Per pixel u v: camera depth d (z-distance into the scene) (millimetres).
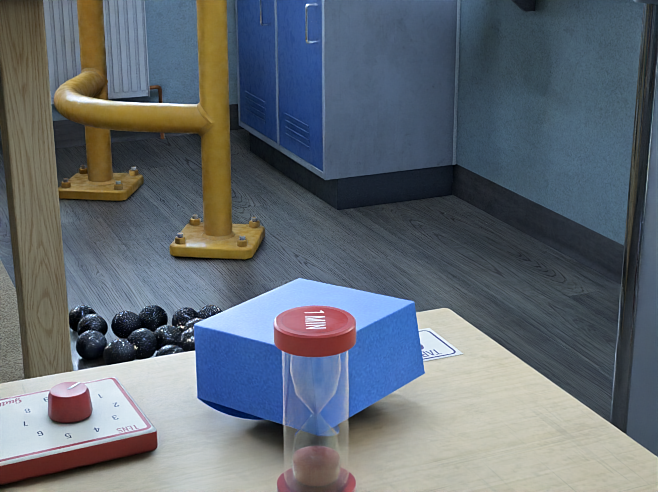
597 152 3081
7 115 1782
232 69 4608
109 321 2830
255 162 4205
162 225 3528
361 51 3533
